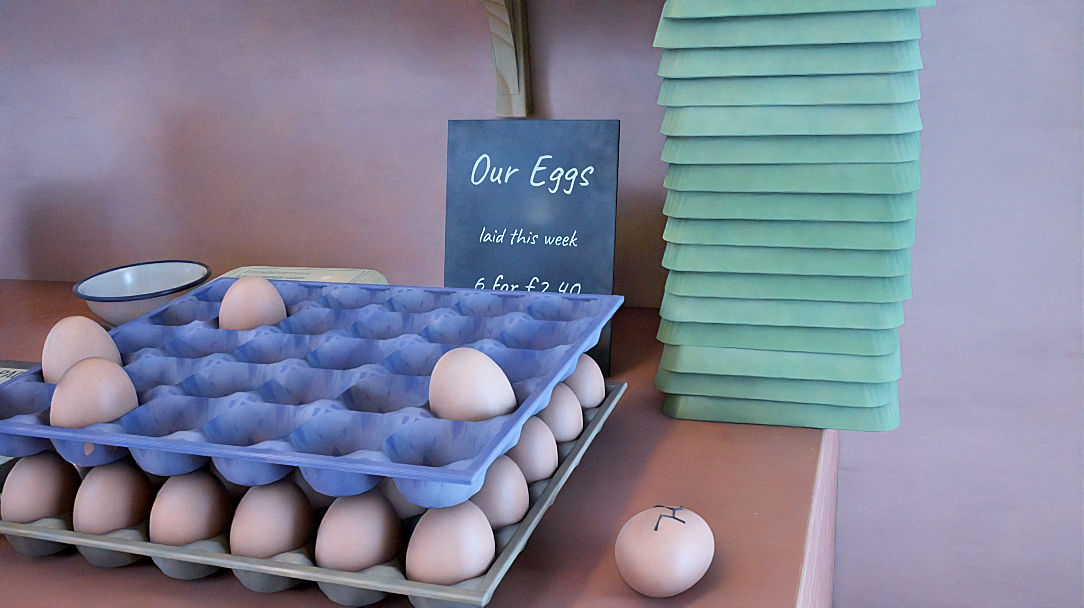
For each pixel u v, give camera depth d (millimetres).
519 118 929
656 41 642
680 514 515
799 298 664
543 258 798
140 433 549
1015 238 834
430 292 722
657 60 876
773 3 607
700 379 704
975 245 845
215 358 608
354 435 530
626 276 945
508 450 576
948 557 936
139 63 1030
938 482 917
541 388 543
